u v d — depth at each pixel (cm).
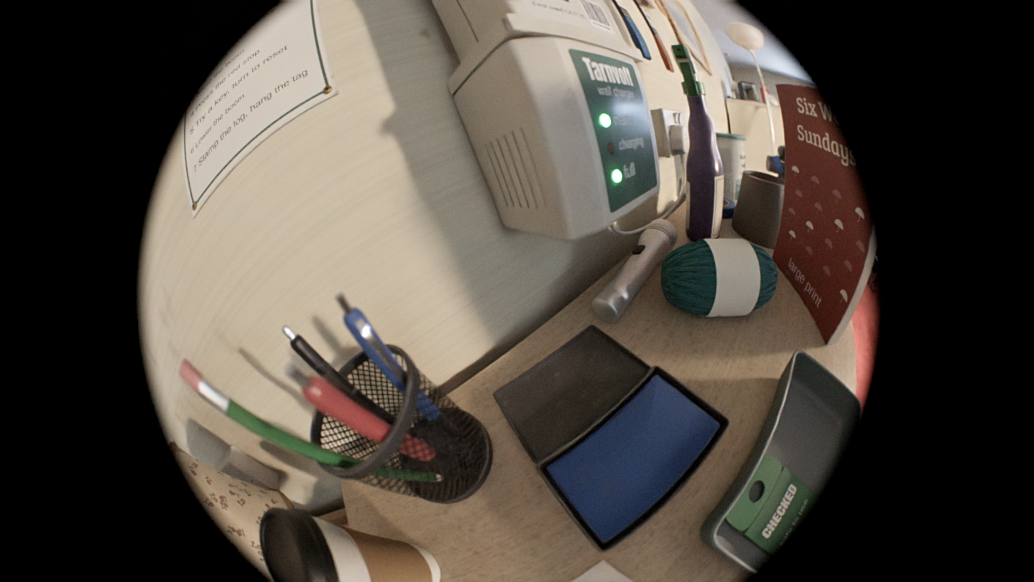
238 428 8.3
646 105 10.6
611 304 17.9
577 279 26.7
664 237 21.0
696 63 28.3
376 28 5.8
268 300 10.0
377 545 5.0
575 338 18.9
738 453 6.4
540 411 15.1
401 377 9.2
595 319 20.7
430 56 9.4
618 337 18.1
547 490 10.5
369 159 11.2
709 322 14.9
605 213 12.0
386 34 6.6
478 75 8.7
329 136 8.9
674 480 7.1
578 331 20.3
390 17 5.6
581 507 8.1
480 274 19.3
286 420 12.5
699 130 15.3
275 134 6.3
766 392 7.7
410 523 9.6
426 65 9.7
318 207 10.5
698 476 7.1
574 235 12.2
